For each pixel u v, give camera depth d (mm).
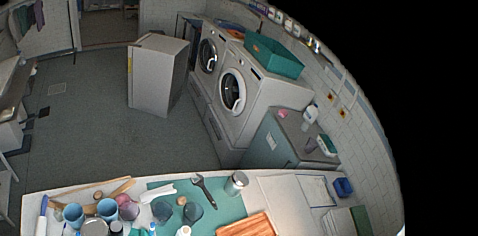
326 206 1162
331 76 983
